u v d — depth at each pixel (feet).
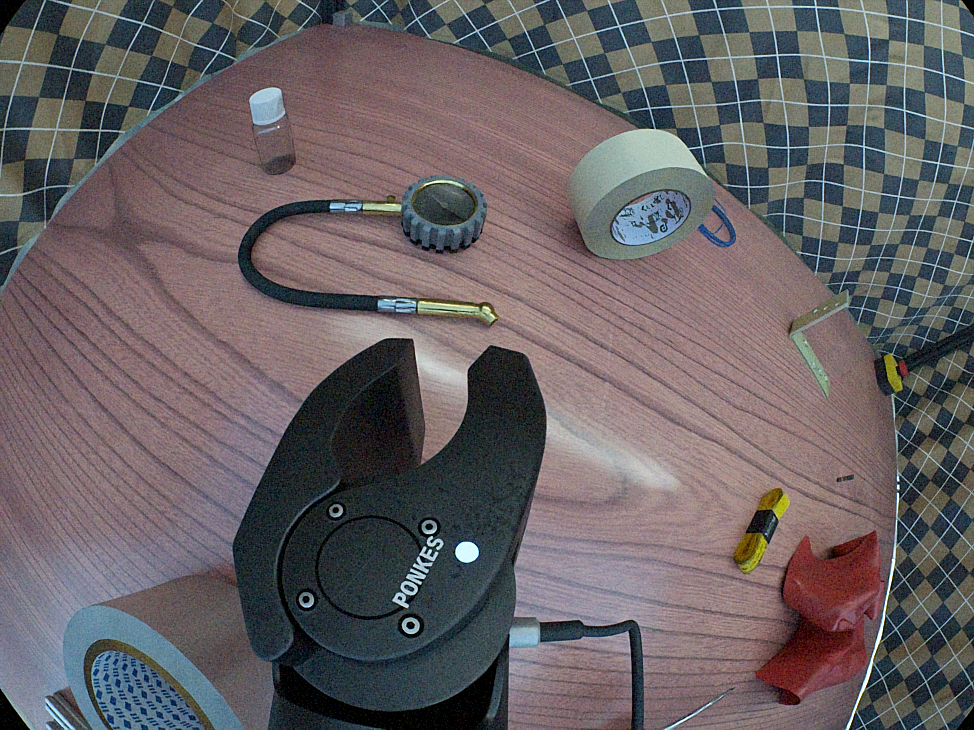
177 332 0.669
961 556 0.587
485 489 0.267
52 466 0.416
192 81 0.965
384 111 1.119
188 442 0.601
